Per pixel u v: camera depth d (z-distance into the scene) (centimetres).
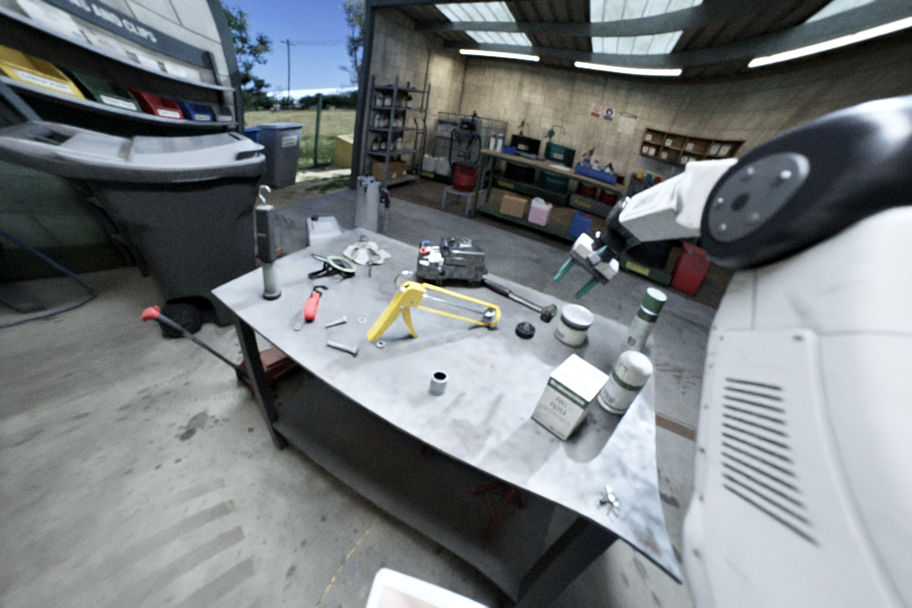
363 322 88.3
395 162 517.2
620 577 104.3
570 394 58.1
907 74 406.9
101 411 133.0
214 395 147.0
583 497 50.1
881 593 16.0
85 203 212.2
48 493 111.2
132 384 144.7
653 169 532.2
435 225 401.9
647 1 305.8
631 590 102.6
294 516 106.5
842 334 17.2
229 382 156.9
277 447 130.4
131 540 99.8
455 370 77.6
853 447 16.4
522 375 78.5
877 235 17.7
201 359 165.8
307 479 120.9
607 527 46.0
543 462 56.9
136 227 136.7
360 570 95.6
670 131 492.7
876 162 17.9
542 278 317.4
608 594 100.4
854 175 18.1
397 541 104.9
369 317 90.9
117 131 212.4
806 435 17.5
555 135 604.4
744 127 450.7
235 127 274.1
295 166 491.0
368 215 267.9
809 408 17.5
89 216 215.0
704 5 306.8
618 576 104.4
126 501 107.2
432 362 79.0
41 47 192.7
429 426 62.6
